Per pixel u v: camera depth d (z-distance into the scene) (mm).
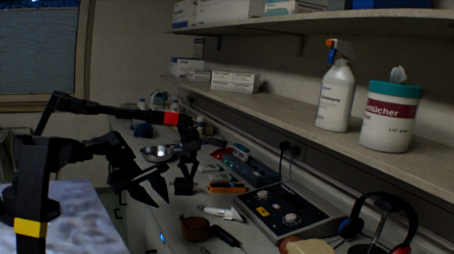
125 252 776
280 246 835
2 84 2429
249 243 916
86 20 2490
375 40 981
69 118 2614
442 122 783
